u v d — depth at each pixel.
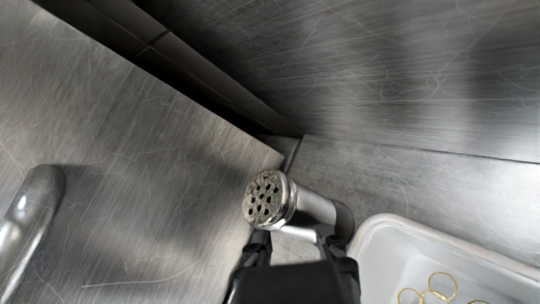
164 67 0.424
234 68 0.256
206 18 0.190
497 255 0.133
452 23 0.113
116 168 0.243
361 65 0.167
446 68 0.139
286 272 0.077
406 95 0.179
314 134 0.358
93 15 0.336
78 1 0.313
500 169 0.207
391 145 0.280
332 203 0.260
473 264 0.150
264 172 0.225
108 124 0.233
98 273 0.248
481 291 0.187
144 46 0.369
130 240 0.262
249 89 0.295
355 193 0.287
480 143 0.199
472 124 0.179
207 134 0.297
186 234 0.301
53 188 0.178
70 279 0.234
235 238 0.349
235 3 0.160
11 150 0.195
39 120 0.202
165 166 0.272
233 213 0.340
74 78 0.212
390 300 0.220
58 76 0.205
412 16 0.118
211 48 0.234
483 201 0.207
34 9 0.190
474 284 0.191
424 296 0.208
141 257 0.272
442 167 0.237
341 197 0.297
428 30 0.121
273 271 0.079
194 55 0.324
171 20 0.215
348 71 0.180
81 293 0.241
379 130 0.254
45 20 0.195
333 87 0.210
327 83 0.208
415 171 0.252
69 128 0.215
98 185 0.236
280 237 0.336
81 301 0.242
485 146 0.200
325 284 0.069
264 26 0.170
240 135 0.326
